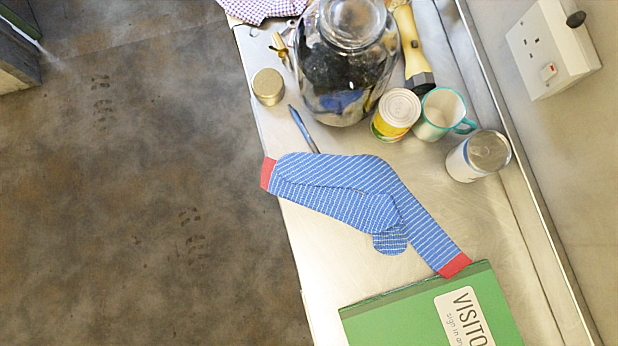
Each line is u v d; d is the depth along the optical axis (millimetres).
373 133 803
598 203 579
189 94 1784
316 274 754
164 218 1678
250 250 1649
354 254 760
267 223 1669
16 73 1675
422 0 863
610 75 502
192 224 1672
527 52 570
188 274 1632
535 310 738
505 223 769
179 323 1596
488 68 745
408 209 772
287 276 1627
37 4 1877
